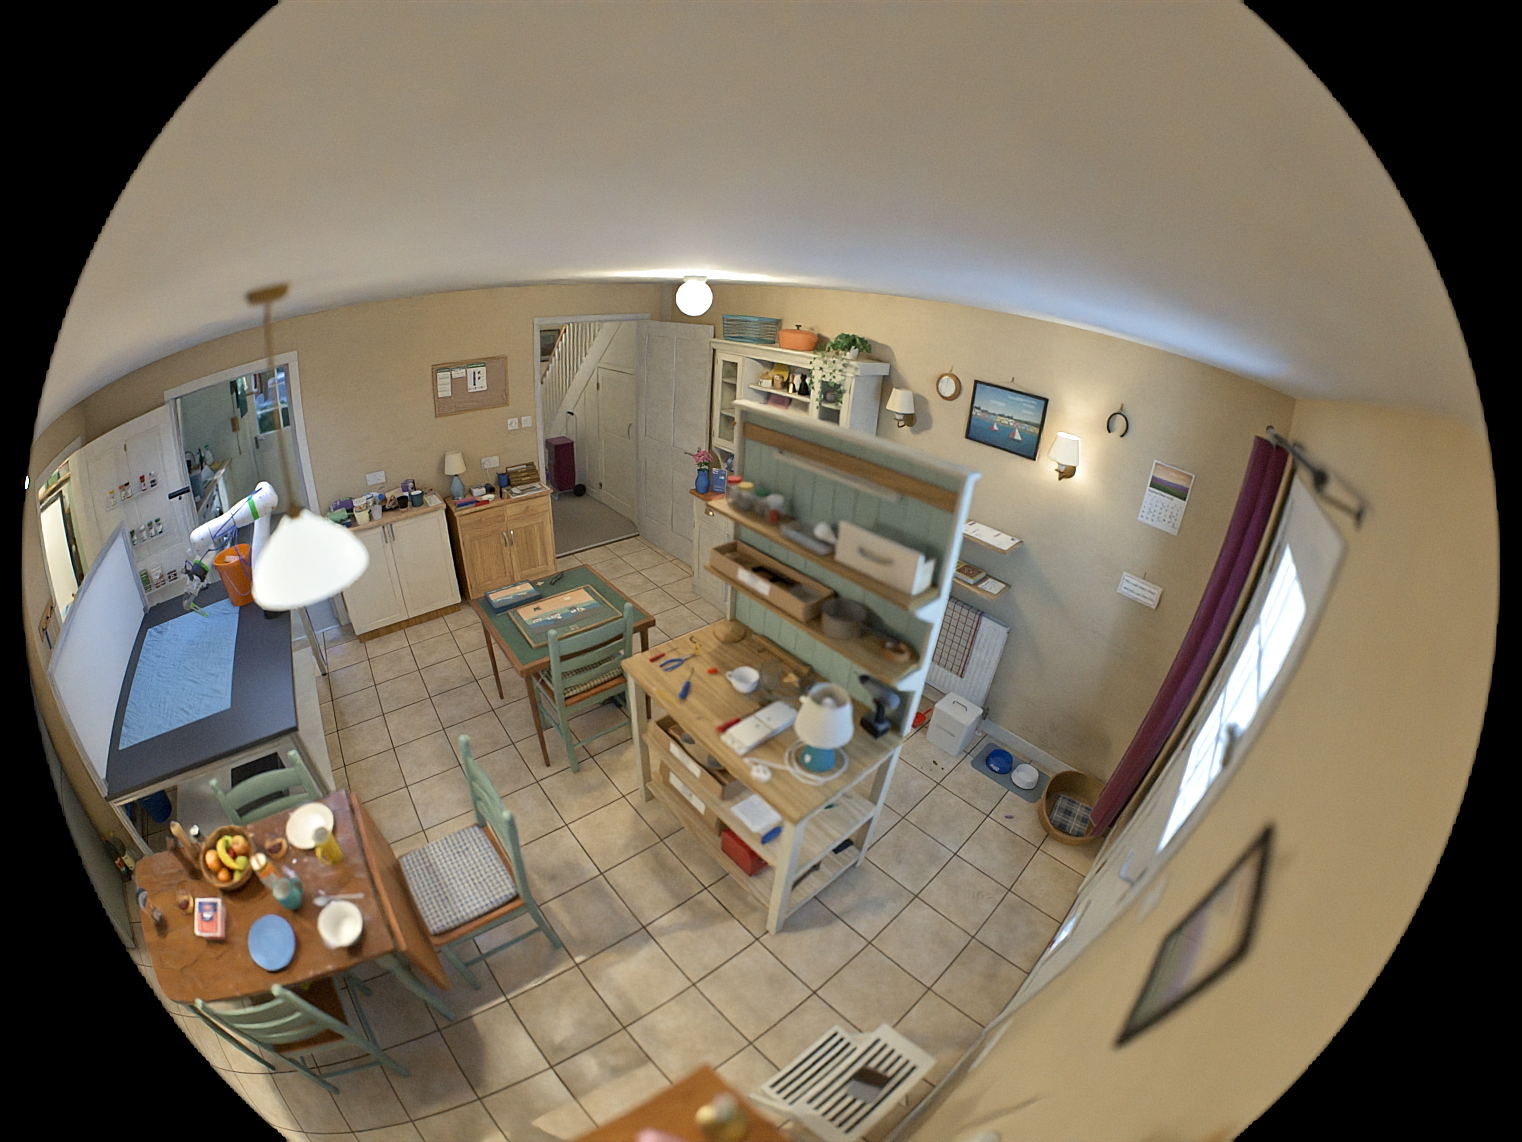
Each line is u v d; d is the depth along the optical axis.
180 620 1.876
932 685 3.301
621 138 0.268
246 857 1.070
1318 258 0.157
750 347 3.369
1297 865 0.330
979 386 2.641
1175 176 0.169
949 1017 1.605
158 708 1.323
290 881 1.047
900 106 0.193
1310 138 0.061
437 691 3.076
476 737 2.794
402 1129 0.854
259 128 0.104
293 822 1.288
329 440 3.029
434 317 3.241
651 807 2.541
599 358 5.286
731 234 0.773
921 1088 1.334
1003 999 1.647
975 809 2.610
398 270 1.001
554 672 2.365
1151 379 1.972
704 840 2.245
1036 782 2.723
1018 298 1.301
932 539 1.654
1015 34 0.103
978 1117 0.695
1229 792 0.767
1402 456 0.349
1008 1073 0.819
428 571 3.564
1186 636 1.805
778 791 1.662
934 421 2.912
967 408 2.739
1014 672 2.922
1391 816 0.179
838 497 1.896
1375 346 0.222
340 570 0.951
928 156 0.265
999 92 0.152
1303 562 0.881
